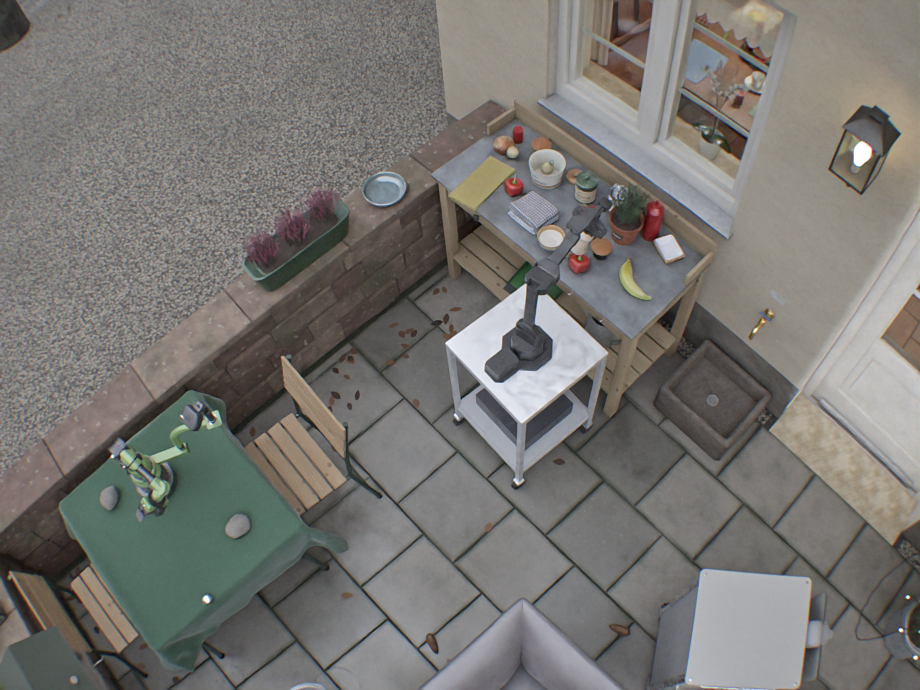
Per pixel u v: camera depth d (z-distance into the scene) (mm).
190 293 4378
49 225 4756
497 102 3965
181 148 4983
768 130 2601
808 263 2877
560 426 3594
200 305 4331
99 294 4429
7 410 4069
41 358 4232
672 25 2717
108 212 4756
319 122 4985
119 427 3171
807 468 3606
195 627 2755
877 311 3014
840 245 2658
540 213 3319
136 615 2723
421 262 4161
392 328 4164
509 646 2681
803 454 3645
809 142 2468
